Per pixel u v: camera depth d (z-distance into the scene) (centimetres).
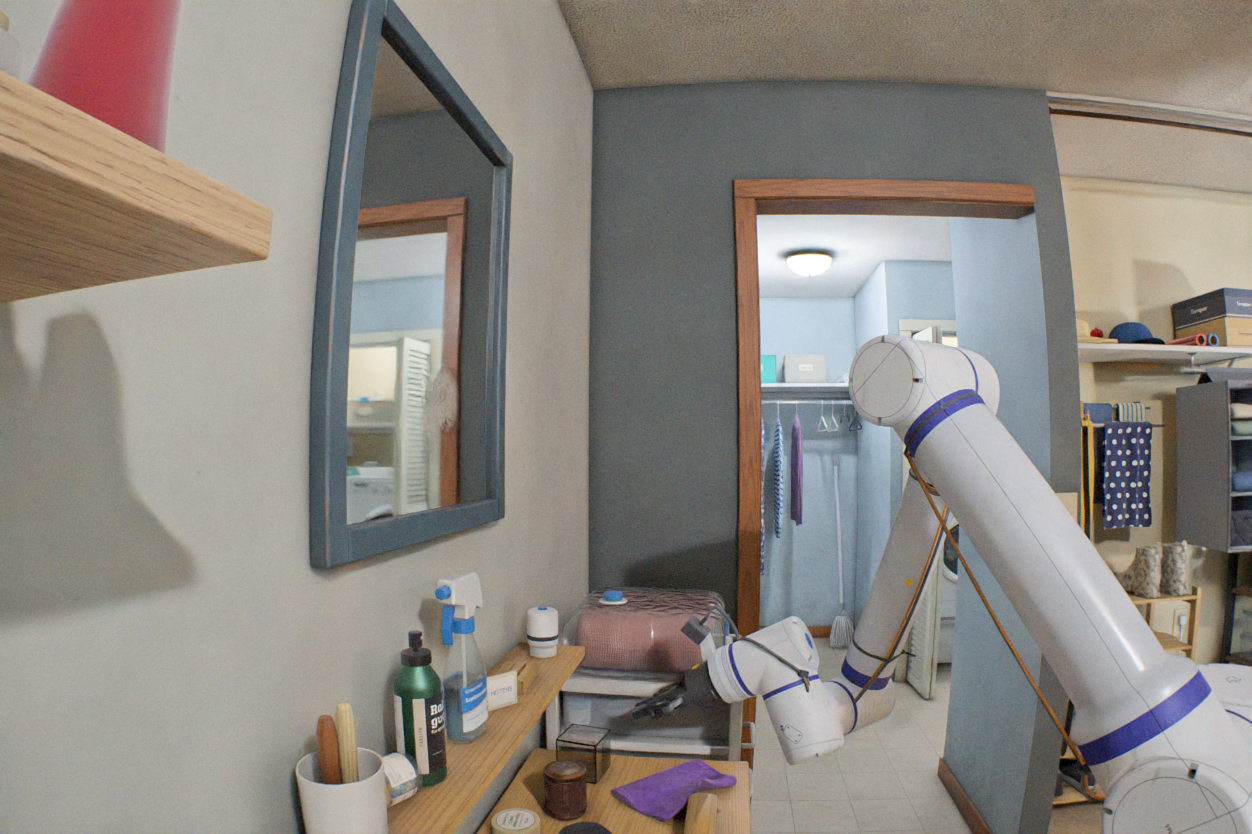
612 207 183.3
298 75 52.3
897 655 99.9
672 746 121.8
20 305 28.2
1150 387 214.0
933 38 148.3
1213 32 120.3
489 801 98.9
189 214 17.2
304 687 54.5
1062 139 193.1
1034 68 154.4
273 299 51.8
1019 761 164.5
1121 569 213.2
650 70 174.4
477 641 98.0
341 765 49.9
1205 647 204.9
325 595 59.1
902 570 96.0
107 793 31.7
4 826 24.2
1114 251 218.0
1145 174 208.8
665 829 91.1
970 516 71.1
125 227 16.6
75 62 15.6
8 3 24.3
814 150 175.1
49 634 29.5
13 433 28.0
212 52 41.2
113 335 35.1
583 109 172.7
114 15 16.3
